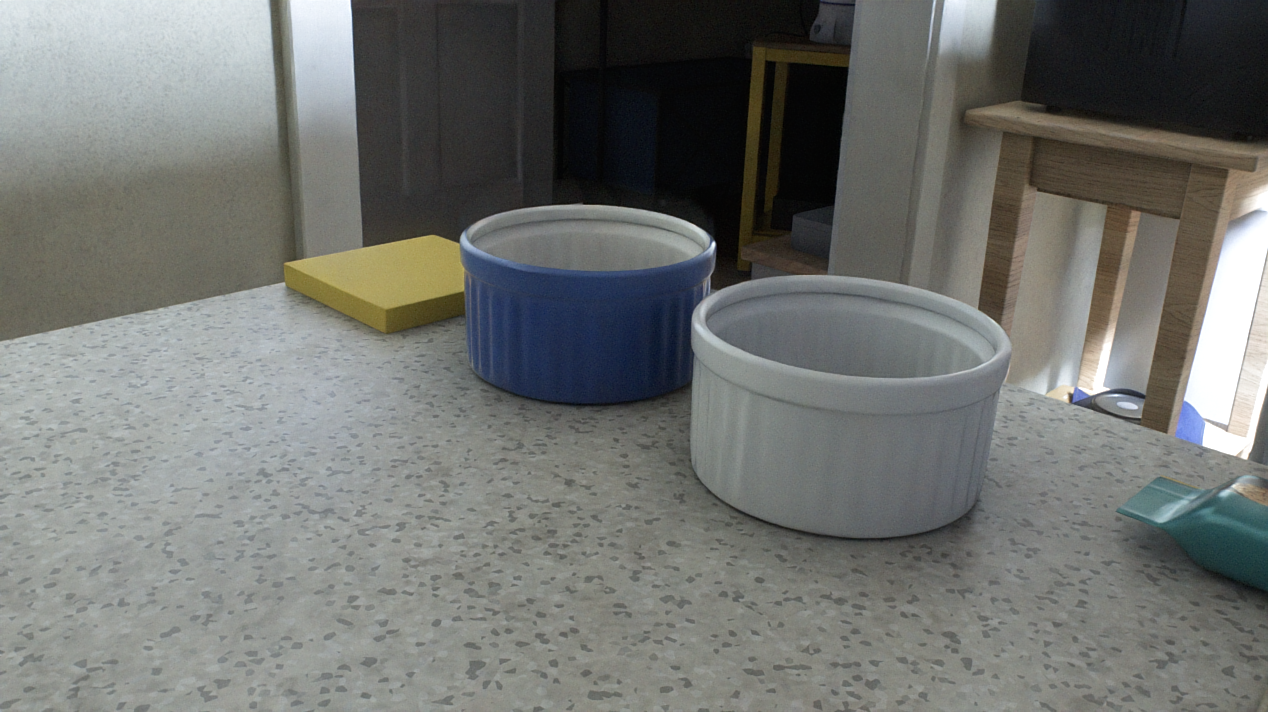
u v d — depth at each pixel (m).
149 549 0.286
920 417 0.291
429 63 3.298
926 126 1.697
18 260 0.846
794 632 0.263
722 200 4.475
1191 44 1.575
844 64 3.302
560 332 0.368
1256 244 2.105
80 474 0.321
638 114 3.608
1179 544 0.295
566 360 0.372
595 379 0.373
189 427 0.352
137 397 0.371
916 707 0.240
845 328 0.366
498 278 0.369
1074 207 2.191
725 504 0.319
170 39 0.881
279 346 0.418
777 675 0.248
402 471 0.330
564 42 3.813
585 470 0.335
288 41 0.938
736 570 0.287
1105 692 0.247
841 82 4.182
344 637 0.255
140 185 0.895
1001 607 0.276
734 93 3.774
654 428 0.364
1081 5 1.666
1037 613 0.274
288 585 0.273
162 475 0.322
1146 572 0.294
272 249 0.993
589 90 3.736
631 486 0.327
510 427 0.361
